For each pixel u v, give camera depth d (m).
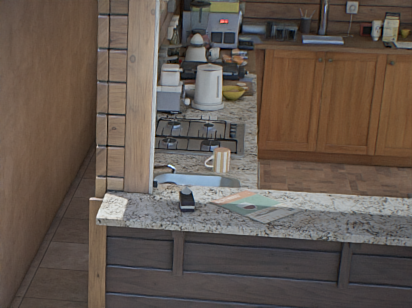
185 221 3.579
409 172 7.367
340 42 7.213
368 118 7.327
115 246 3.956
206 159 4.600
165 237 3.905
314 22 7.656
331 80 7.259
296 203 3.756
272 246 3.844
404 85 7.190
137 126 3.747
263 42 7.273
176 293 3.992
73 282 5.566
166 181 4.583
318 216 3.632
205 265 3.921
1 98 4.767
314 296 3.894
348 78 7.239
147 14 3.577
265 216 3.615
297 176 7.270
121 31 3.618
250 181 4.490
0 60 4.693
